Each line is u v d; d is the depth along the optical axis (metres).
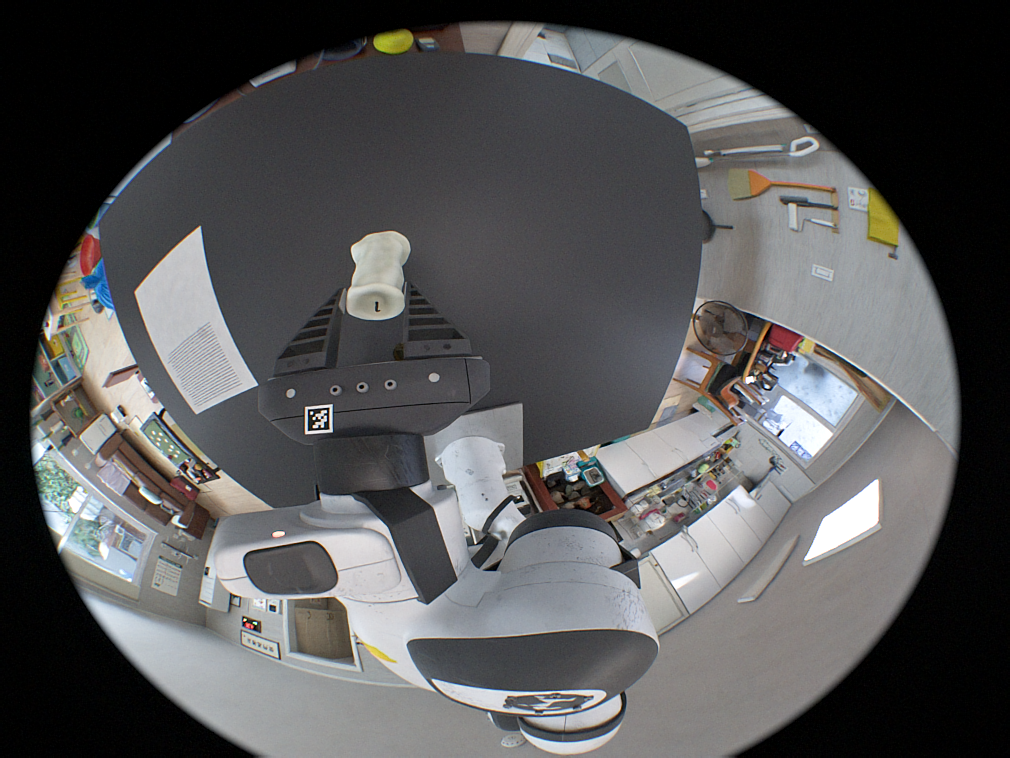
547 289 0.353
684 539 1.407
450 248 0.267
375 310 0.133
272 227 0.133
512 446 0.612
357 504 0.079
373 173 0.133
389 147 0.098
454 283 0.311
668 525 1.810
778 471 1.426
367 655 0.854
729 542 1.201
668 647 0.517
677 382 2.096
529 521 0.169
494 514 0.376
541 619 0.053
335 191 0.136
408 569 0.065
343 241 0.207
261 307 0.220
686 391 2.289
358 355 0.348
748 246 0.418
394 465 0.092
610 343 0.471
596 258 0.321
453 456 0.518
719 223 0.471
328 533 0.056
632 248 0.310
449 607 0.069
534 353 0.444
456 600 0.074
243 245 0.126
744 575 0.794
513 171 0.177
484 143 0.124
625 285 0.372
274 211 0.113
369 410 0.102
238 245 0.120
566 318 0.404
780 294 0.414
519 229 0.264
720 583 0.908
